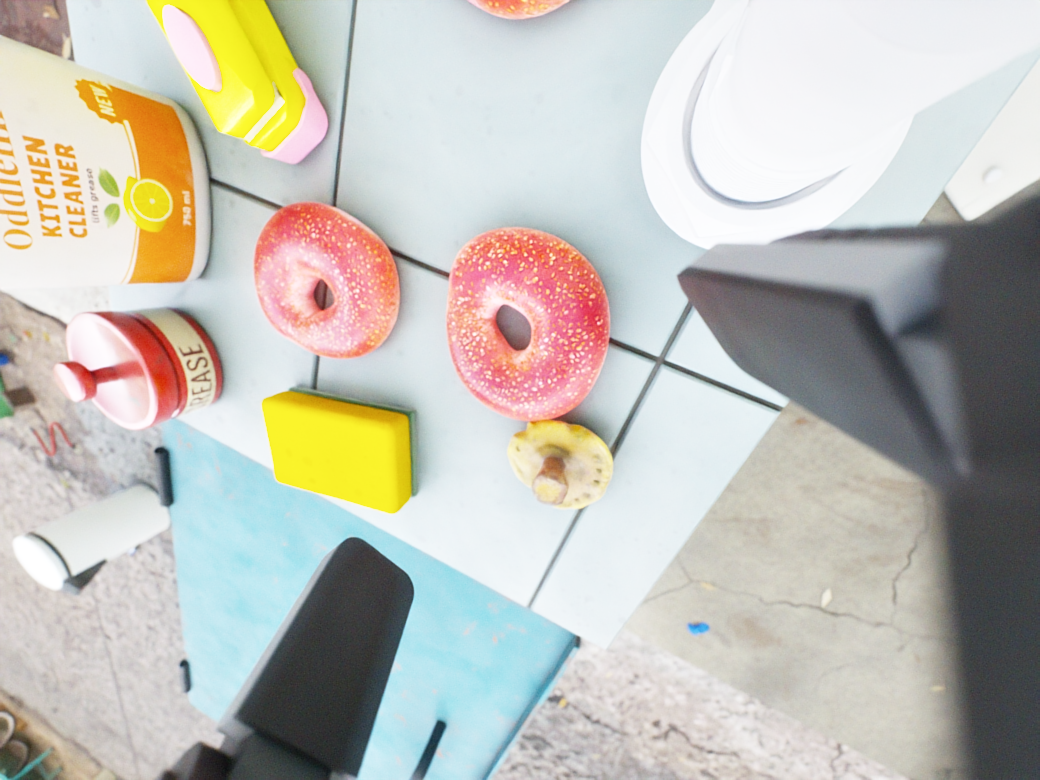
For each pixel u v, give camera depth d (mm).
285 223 197
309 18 184
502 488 243
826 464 903
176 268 236
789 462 927
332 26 182
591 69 157
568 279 165
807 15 53
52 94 165
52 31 712
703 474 200
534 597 270
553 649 297
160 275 232
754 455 947
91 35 224
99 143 181
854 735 1128
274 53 176
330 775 59
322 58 188
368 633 75
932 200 139
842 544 954
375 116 190
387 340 232
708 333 176
